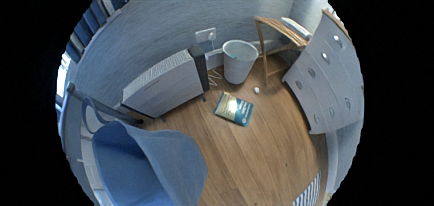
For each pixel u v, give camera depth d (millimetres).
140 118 706
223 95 691
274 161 481
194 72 455
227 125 633
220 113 632
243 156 536
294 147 486
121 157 263
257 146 551
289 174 394
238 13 404
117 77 407
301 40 296
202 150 579
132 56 379
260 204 323
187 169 240
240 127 618
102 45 165
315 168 295
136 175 278
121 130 170
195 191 189
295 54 649
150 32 328
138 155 389
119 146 274
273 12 387
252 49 548
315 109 393
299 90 536
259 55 645
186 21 373
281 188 351
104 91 385
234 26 507
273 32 632
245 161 520
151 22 279
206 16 383
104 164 130
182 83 481
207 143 596
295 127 550
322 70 245
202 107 700
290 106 628
